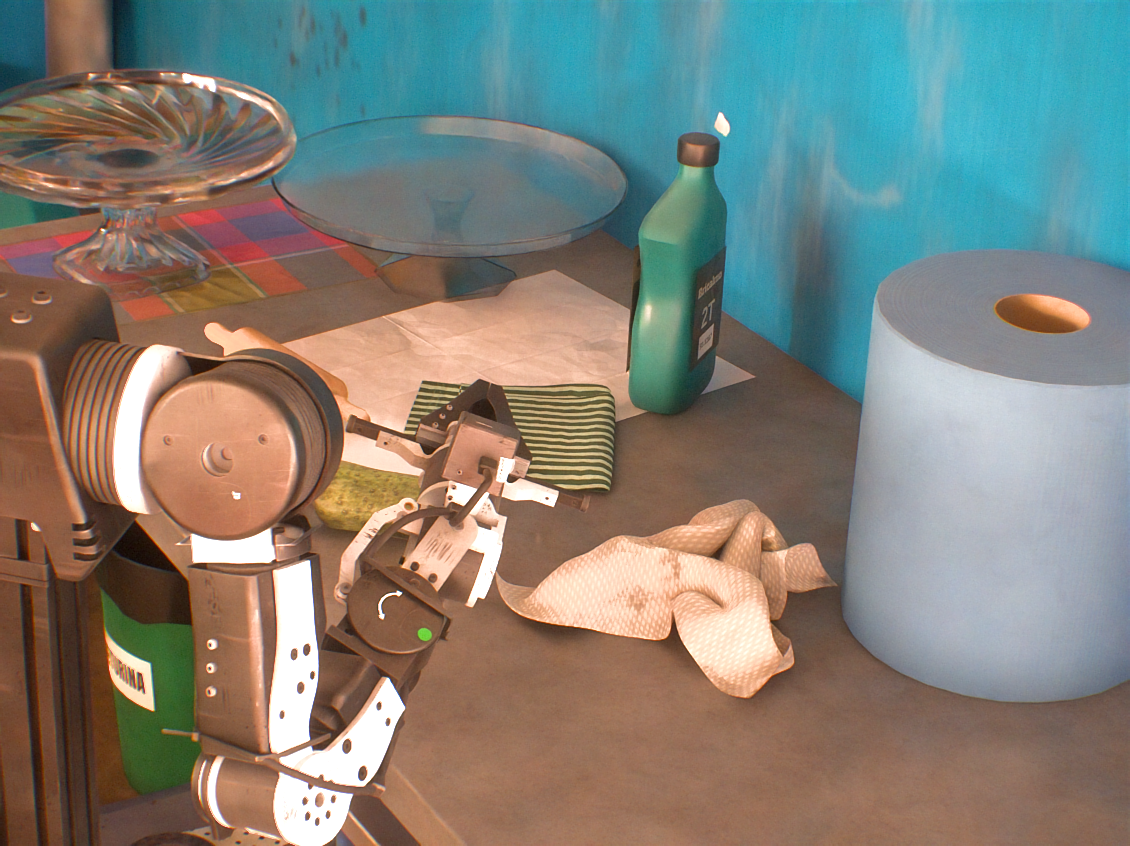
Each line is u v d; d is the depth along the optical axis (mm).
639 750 1783
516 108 2759
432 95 2923
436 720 1801
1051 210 2036
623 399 2288
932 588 1849
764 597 1895
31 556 1564
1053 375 1766
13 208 3313
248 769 1552
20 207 3317
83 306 1537
